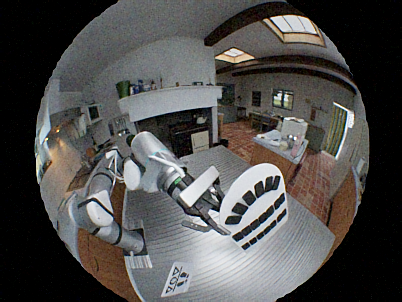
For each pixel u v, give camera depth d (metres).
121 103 1.138
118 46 0.525
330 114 1.214
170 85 1.406
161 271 0.200
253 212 0.179
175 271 0.161
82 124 0.575
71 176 0.445
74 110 0.378
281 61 1.361
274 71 2.342
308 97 1.923
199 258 0.295
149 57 1.107
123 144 1.573
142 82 1.233
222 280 0.166
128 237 0.254
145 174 0.191
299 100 2.360
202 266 0.252
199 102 1.755
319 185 0.973
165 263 0.251
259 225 0.178
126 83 1.006
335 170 0.731
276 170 0.188
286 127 0.983
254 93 4.368
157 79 1.393
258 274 0.143
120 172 0.469
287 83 2.535
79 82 0.420
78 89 0.507
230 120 5.044
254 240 0.178
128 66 1.008
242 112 5.720
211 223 0.162
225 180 0.799
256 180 0.178
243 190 0.173
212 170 0.182
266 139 1.018
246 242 0.179
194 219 0.517
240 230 0.174
